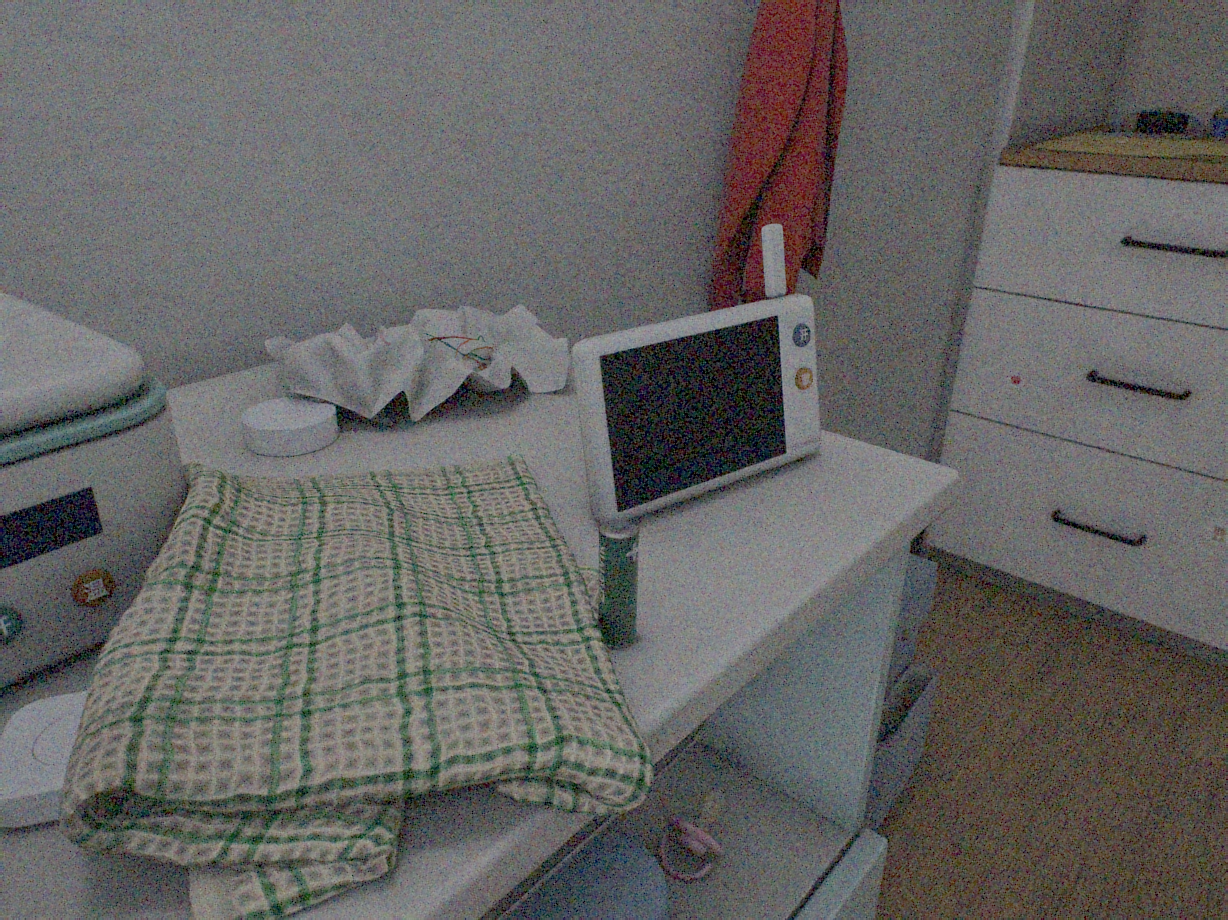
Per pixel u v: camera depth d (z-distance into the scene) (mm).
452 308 772
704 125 962
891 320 1483
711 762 663
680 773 653
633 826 609
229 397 573
